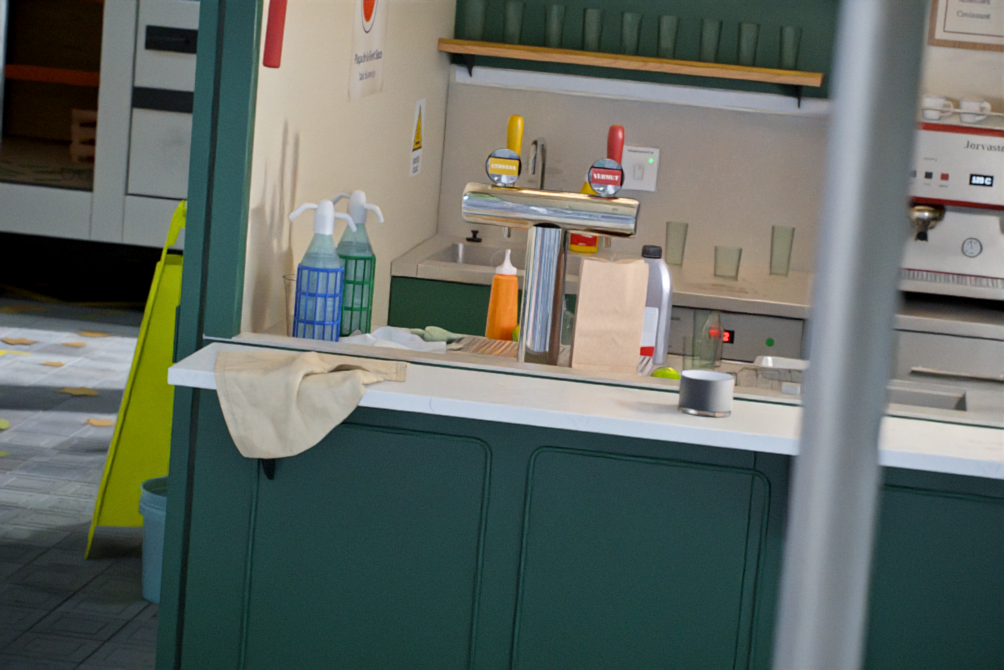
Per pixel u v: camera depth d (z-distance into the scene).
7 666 6.285
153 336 7.231
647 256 5.582
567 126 7.469
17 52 13.080
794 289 7.061
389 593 5.142
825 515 1.331
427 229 7.424
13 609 6.758
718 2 7.369
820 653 1.341
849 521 1.331
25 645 6.463
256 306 5.527
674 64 7.175
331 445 5.118
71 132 12.142
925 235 6.763
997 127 6.816
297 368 4.801
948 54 7.298
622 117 7.442
